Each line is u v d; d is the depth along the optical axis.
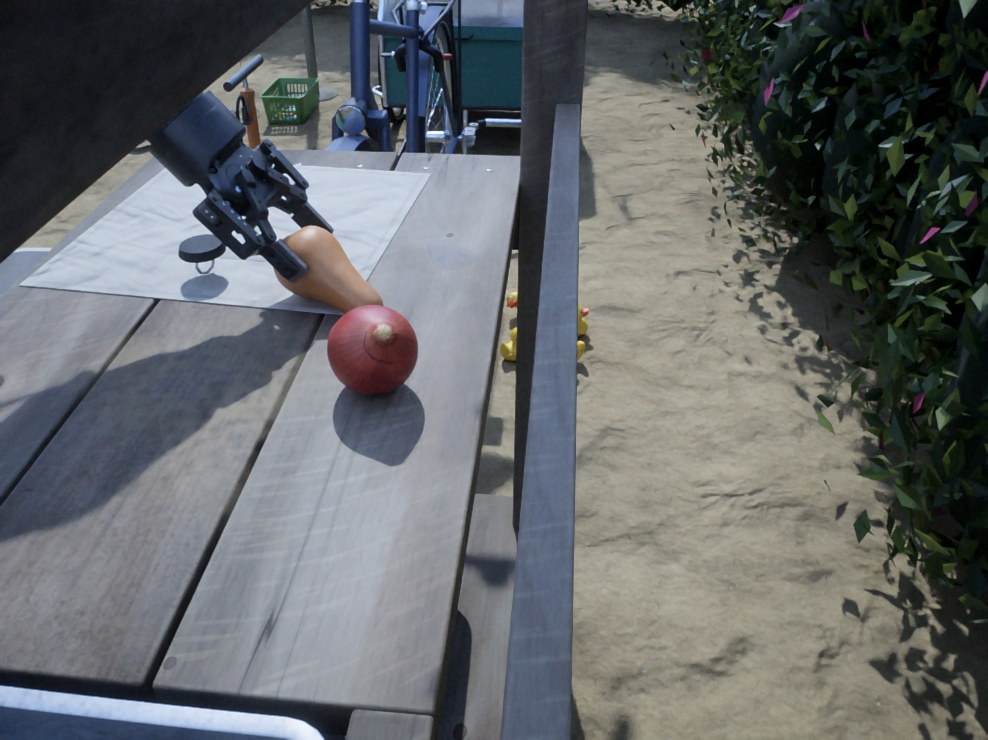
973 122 1.731
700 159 3.396
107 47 0.099
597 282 2.581
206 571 0.535
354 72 1.592
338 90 4.145
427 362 0.724
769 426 2.012
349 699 0.461
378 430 0.650
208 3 0.126
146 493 0.593
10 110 0.082
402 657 0.483
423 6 2.075
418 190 1.017
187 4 0.119
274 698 0.462
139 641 0.491
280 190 0.783
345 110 1.543
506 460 1.923
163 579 0.529
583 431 2.001
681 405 2.081
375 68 4.449
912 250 1.793
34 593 0.519
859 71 2.081
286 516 0.575
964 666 1.461
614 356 2.256
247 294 0.816
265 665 0.478
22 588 0.522
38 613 0.506
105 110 0.100
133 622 0.502
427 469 0.614
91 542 0.554
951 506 1.519
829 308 2.454
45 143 0.088
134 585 0.525
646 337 2.332
